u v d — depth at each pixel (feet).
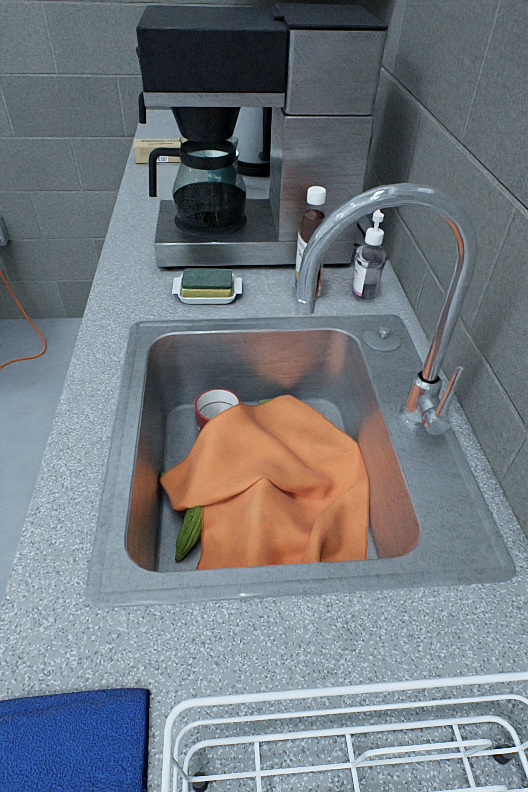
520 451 2.193
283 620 1.893
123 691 1.687
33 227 7.138
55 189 6.809
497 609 1.943
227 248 3.495
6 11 5.494
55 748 1.562
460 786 1.553
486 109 2.365
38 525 2.145
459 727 1.663
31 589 1.950
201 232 3.540
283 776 1.559
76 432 2.515
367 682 1.751
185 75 2.778
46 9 5.509
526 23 2.042
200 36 2.663
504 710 1.702
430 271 3.058
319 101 2.917
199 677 1.748
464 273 2.031
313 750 1.608
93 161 6.605
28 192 6.807
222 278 3.324
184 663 1.779
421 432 2.564
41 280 7.706
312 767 1.513
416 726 1.594
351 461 3.029
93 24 5.630
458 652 1.829
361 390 3.002
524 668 1.796
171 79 2.785
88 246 7.394
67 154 6.523
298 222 3.407
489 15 2.310
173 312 3.246
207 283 3.277
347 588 1.975
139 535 2.341
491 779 1.567
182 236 3.512
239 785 1.540
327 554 2.664
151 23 2.689
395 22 3.484
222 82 2.814
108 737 1.586
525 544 2.143
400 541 2.399
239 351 3.213
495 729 1.662
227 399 3.151
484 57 2.366
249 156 4.741
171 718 1.301
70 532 2.126
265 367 3.309
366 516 2.827
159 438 3.055
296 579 1.998
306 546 2.619
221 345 3.174
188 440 3.232
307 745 1.617
